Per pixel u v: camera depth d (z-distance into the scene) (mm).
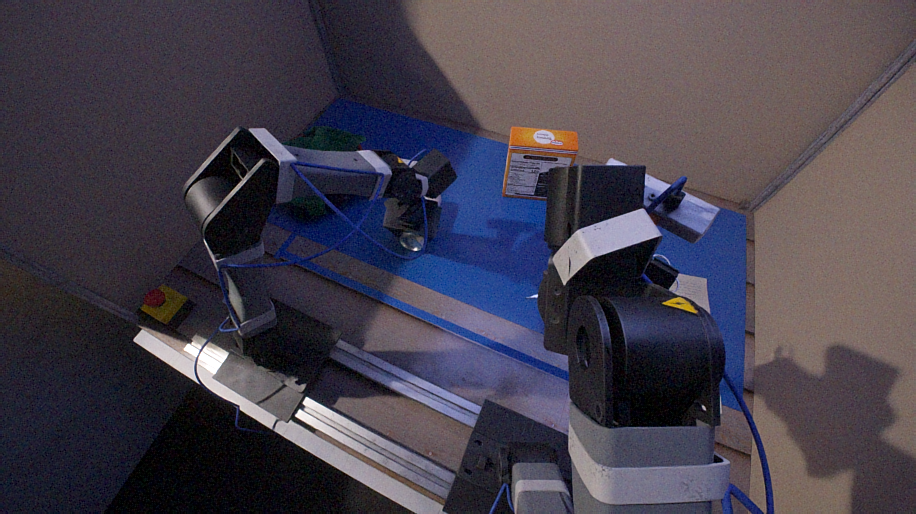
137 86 635
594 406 169
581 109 881
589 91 835
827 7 532
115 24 567
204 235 364
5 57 452
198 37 707
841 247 566
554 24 747
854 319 495
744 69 660
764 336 683
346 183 469
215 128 818
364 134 1066
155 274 798
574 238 222
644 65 736
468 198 924
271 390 639
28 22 462
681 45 676
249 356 568
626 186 215
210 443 1340
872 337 456
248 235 404
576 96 859
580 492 177
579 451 178
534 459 448
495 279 798
